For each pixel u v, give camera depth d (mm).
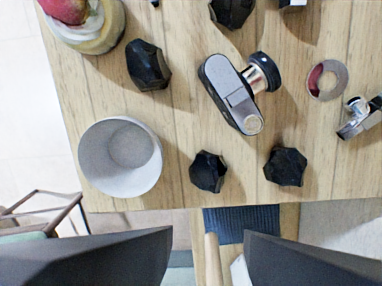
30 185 1243
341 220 487
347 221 466
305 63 253
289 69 255
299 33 243
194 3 239
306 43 246
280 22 241
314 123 273
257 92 227
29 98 1090
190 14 242
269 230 704
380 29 239
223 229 724
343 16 237
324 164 289
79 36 211
